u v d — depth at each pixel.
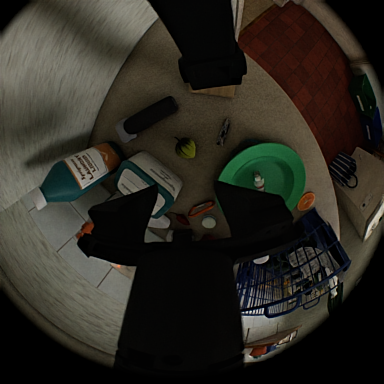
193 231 0.412
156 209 0.302
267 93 0.215
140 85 0.293
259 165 0.272
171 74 0.263
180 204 0.384
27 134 0.166
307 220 0.242
